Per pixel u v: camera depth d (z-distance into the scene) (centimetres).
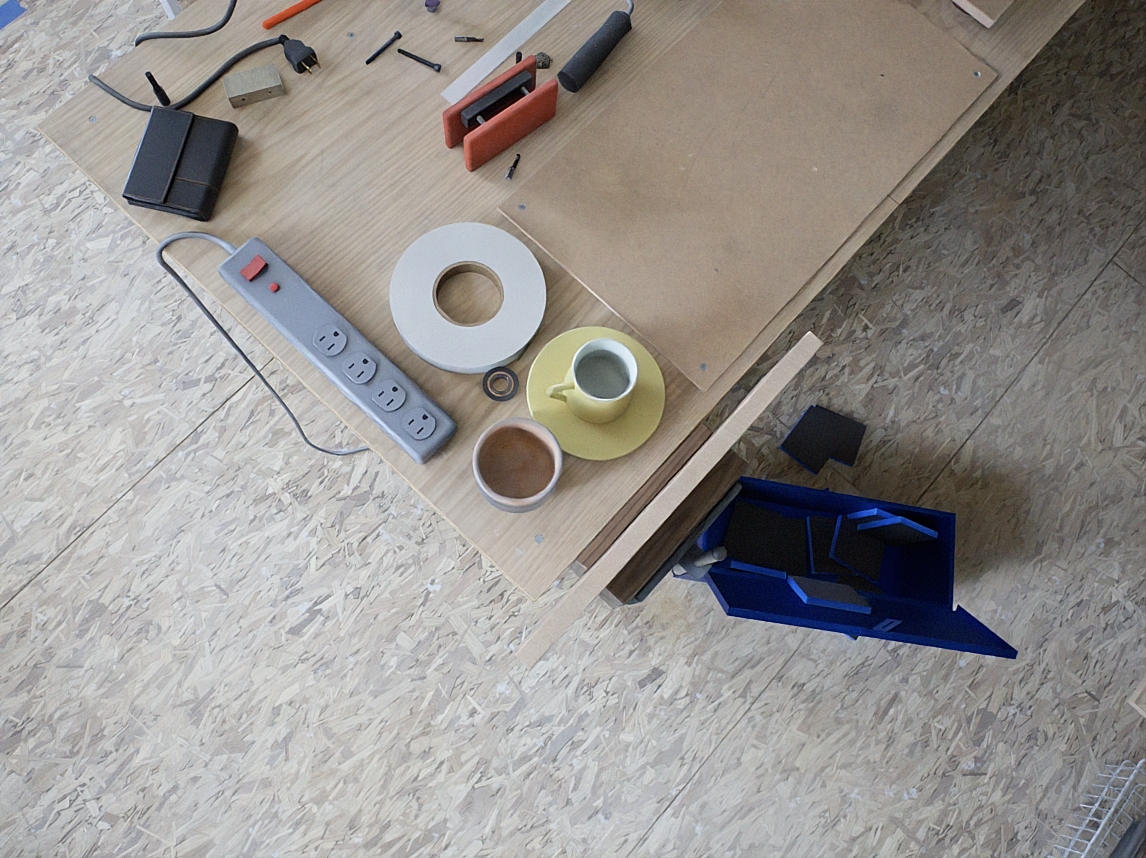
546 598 166.4
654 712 162.9
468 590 165.6
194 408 169.9
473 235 87.2
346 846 153.5
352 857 153.1
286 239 88.0
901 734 165.3
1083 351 187.5
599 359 84.7
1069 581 175.0
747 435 177.1
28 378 168.8
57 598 159.6
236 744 156.1
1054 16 102.0
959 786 163.9
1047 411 183.5
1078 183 197.5
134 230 177.6
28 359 169.7
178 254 86.7
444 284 88.1
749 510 168.4
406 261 86.1
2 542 161.2
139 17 189.4
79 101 89.9
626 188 91.7
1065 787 165.3
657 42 96.8
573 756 160.0
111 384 169.7
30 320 171.5
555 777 158.9
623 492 84.4
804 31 98.1
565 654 164.2
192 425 169.1
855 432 177.6
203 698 157.5
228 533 164.7
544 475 83.0
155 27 189.1
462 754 158.6
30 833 150.0
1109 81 205.0
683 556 90.0
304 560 164.6
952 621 146.7
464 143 86.2
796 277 90.7
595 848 156.5
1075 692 169.8
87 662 157.4
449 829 155.4
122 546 162.7
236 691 158.2
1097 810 164.7
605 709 162.4
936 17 100.6
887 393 181.6
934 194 193.8
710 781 160.7
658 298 89.0
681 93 94.9
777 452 176.8
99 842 150.5
